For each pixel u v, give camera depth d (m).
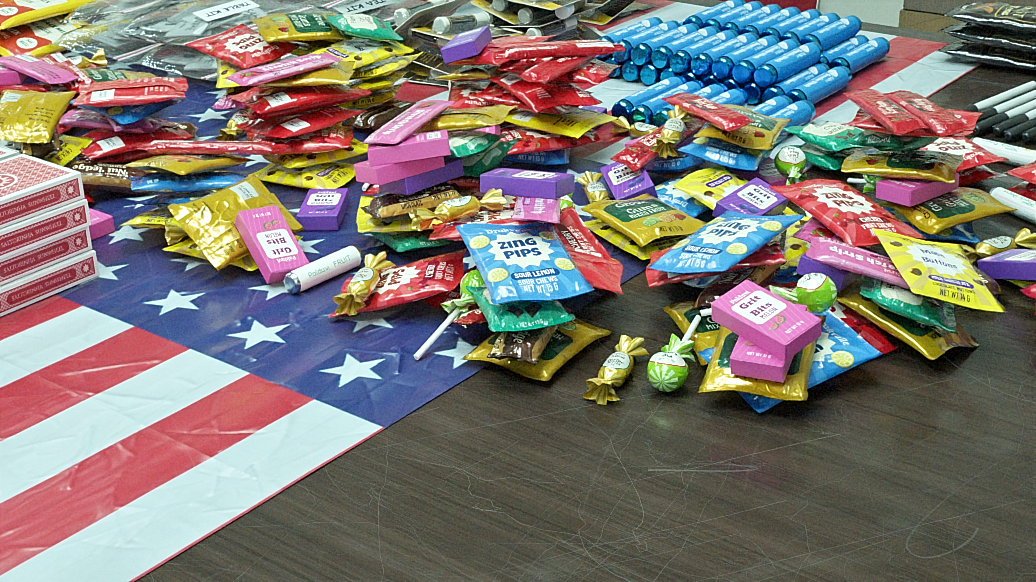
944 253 0.874
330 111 1.160
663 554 0.687
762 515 0.714
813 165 1.143
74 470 0.768
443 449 0.778
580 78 1.146
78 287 0.980
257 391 0.841
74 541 0.708
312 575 0.679
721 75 1.306
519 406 0.818
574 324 0.888
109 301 0.959
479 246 0.874
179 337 0.907
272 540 0.706
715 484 0.740
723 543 0.693
